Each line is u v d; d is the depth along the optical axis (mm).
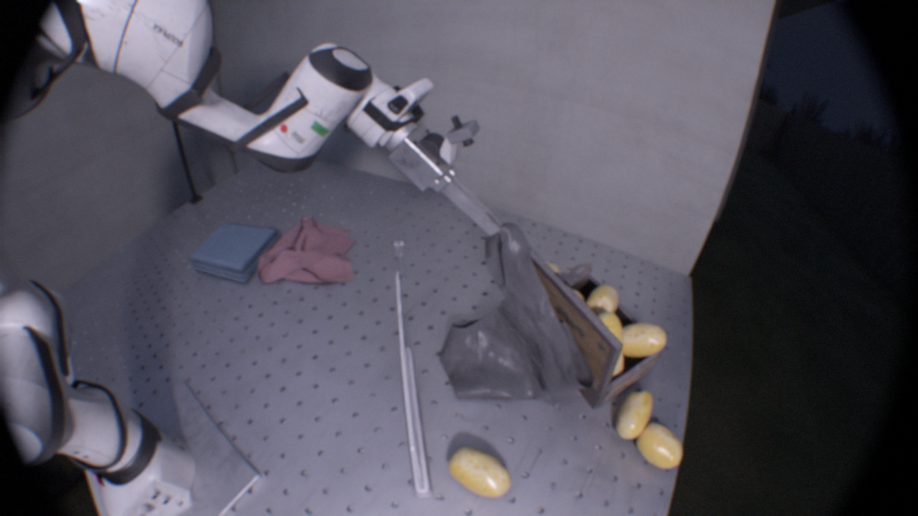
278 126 361
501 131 1012
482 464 430
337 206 1111
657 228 899
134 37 147
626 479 433
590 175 937
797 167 5105
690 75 613
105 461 230
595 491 425
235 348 634
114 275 784
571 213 1040
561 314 512
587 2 647
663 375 599
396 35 980
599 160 897
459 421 548
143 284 764
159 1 146
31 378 148
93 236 1193
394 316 740
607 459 470
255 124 357
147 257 873
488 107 987
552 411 559
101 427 228
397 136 462
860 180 2885
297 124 361
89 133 1003
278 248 907
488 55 884
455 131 434
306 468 453
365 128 446
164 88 210
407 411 326
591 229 1030
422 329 713
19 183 740
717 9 468
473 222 1041
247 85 1531
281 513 377
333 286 808
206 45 217
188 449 407
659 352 564
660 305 765
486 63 903
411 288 811
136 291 736
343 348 664
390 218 1052
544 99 882
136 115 1234
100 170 1135
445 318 739
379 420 543
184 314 692
